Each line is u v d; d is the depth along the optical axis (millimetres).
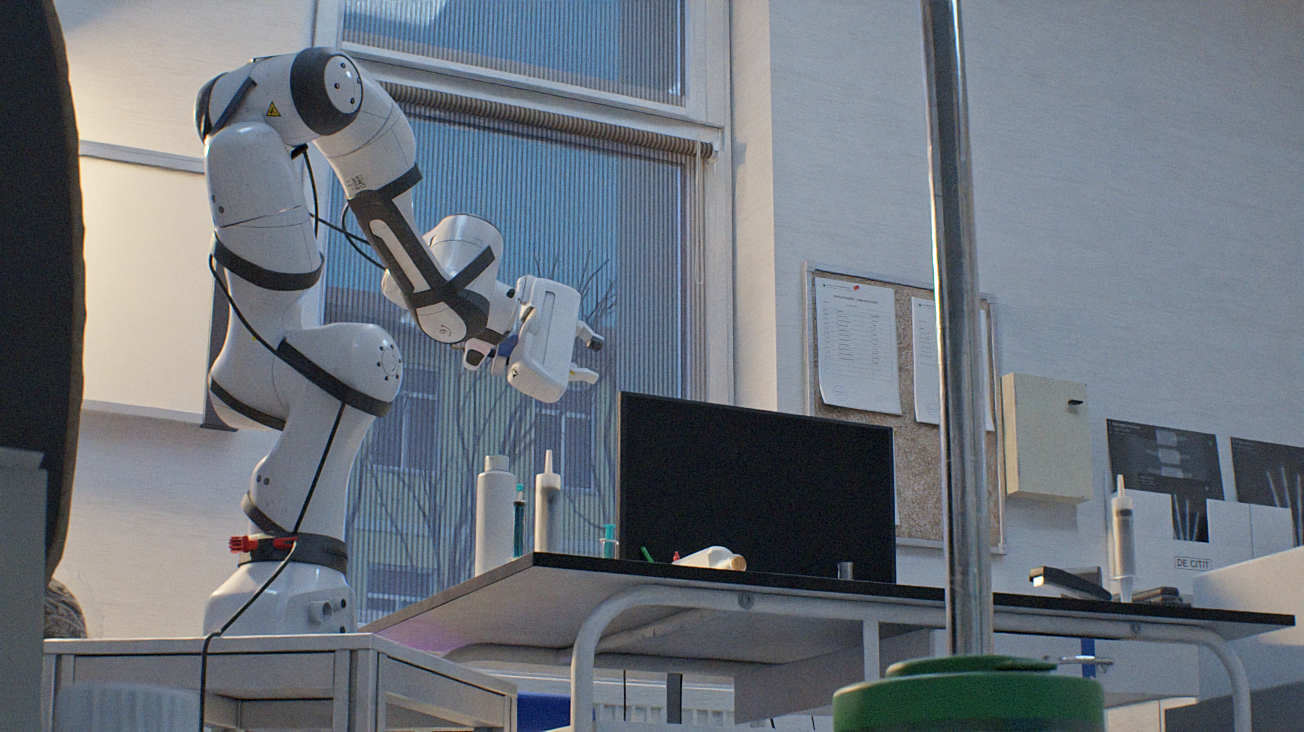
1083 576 2697
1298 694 2720
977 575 865
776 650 2834
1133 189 4784
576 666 2213
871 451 3147
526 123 4211
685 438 3000
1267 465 4744
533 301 2644
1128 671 2559
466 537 3919
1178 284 4770
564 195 4226
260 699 2307
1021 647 2489
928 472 4259
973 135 4588
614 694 3655
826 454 3107
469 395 4003
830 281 4273
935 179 924
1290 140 5115
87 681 1941
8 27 1051
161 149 3673
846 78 4460
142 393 3503
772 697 2807
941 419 894
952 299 903
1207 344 4763
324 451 2094
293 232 2139
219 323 3595
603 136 4277
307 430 2119
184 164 3641
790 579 2326
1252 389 4797
